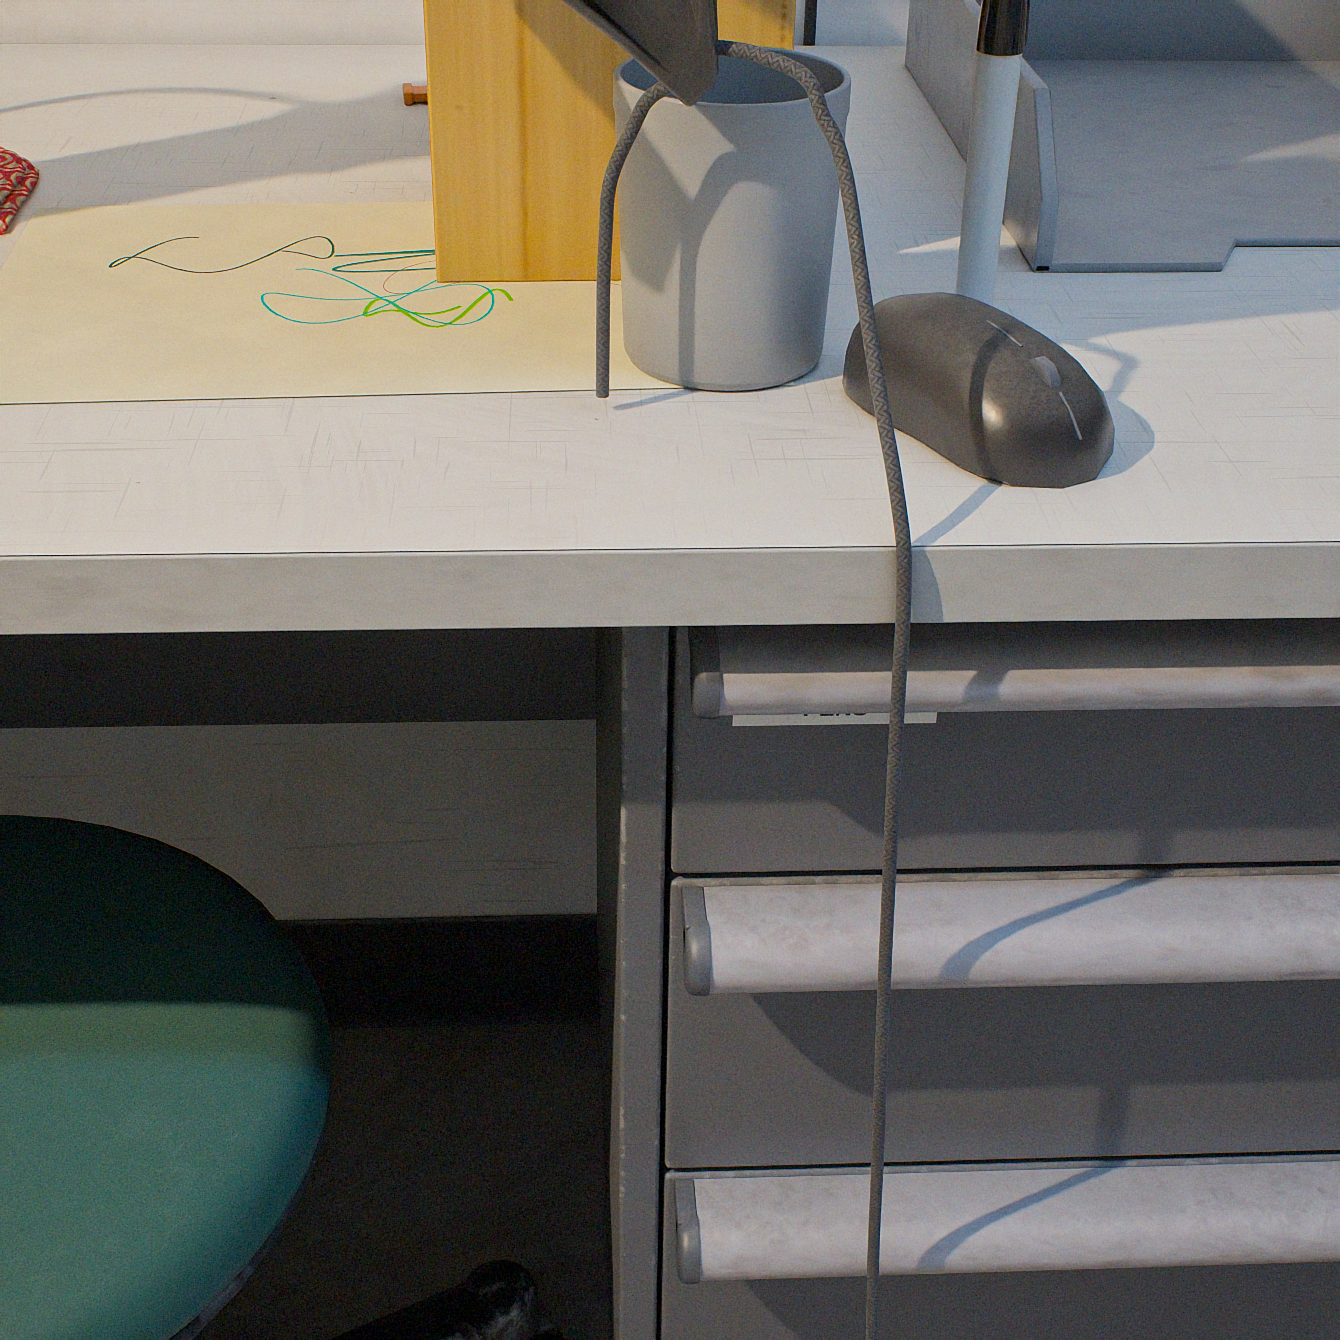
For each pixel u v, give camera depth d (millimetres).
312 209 824
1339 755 671
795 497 595
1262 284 765
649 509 587
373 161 887
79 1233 686
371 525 575
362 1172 1338
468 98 713
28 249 776
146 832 1363
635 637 631
